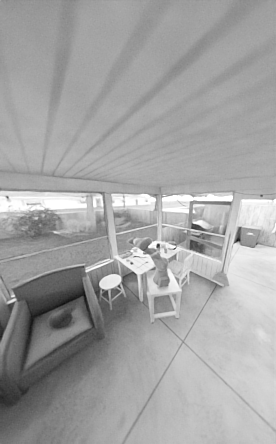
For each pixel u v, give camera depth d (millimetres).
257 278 2277
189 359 1139
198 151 645
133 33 183
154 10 164
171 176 1363
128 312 1616
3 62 221
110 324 1463
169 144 563
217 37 189
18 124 402
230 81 260
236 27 178
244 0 154
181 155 707
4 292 1245
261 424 809
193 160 797
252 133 470
